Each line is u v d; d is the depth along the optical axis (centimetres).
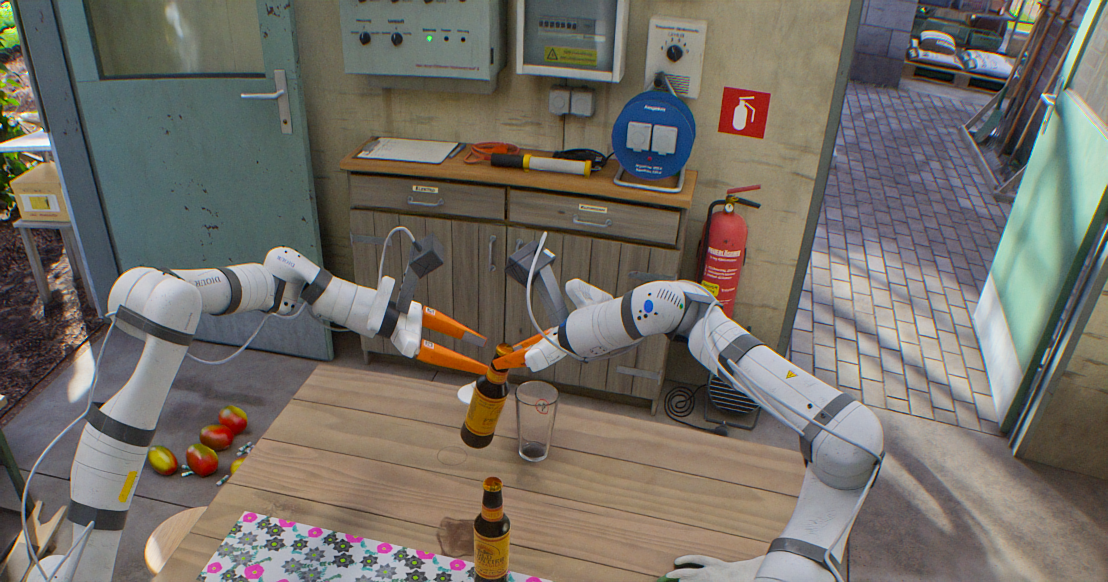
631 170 246.2
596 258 268.1
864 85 647.7
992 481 275.9
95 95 284.4
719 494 163.9
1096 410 259.3
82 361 350.5
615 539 156.2
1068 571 244.3
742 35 225.4
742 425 298.3
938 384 318.5
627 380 296.5
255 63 283.8
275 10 240.4
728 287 271.2
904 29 611.5
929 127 568.5
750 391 101.6
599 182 252.2
